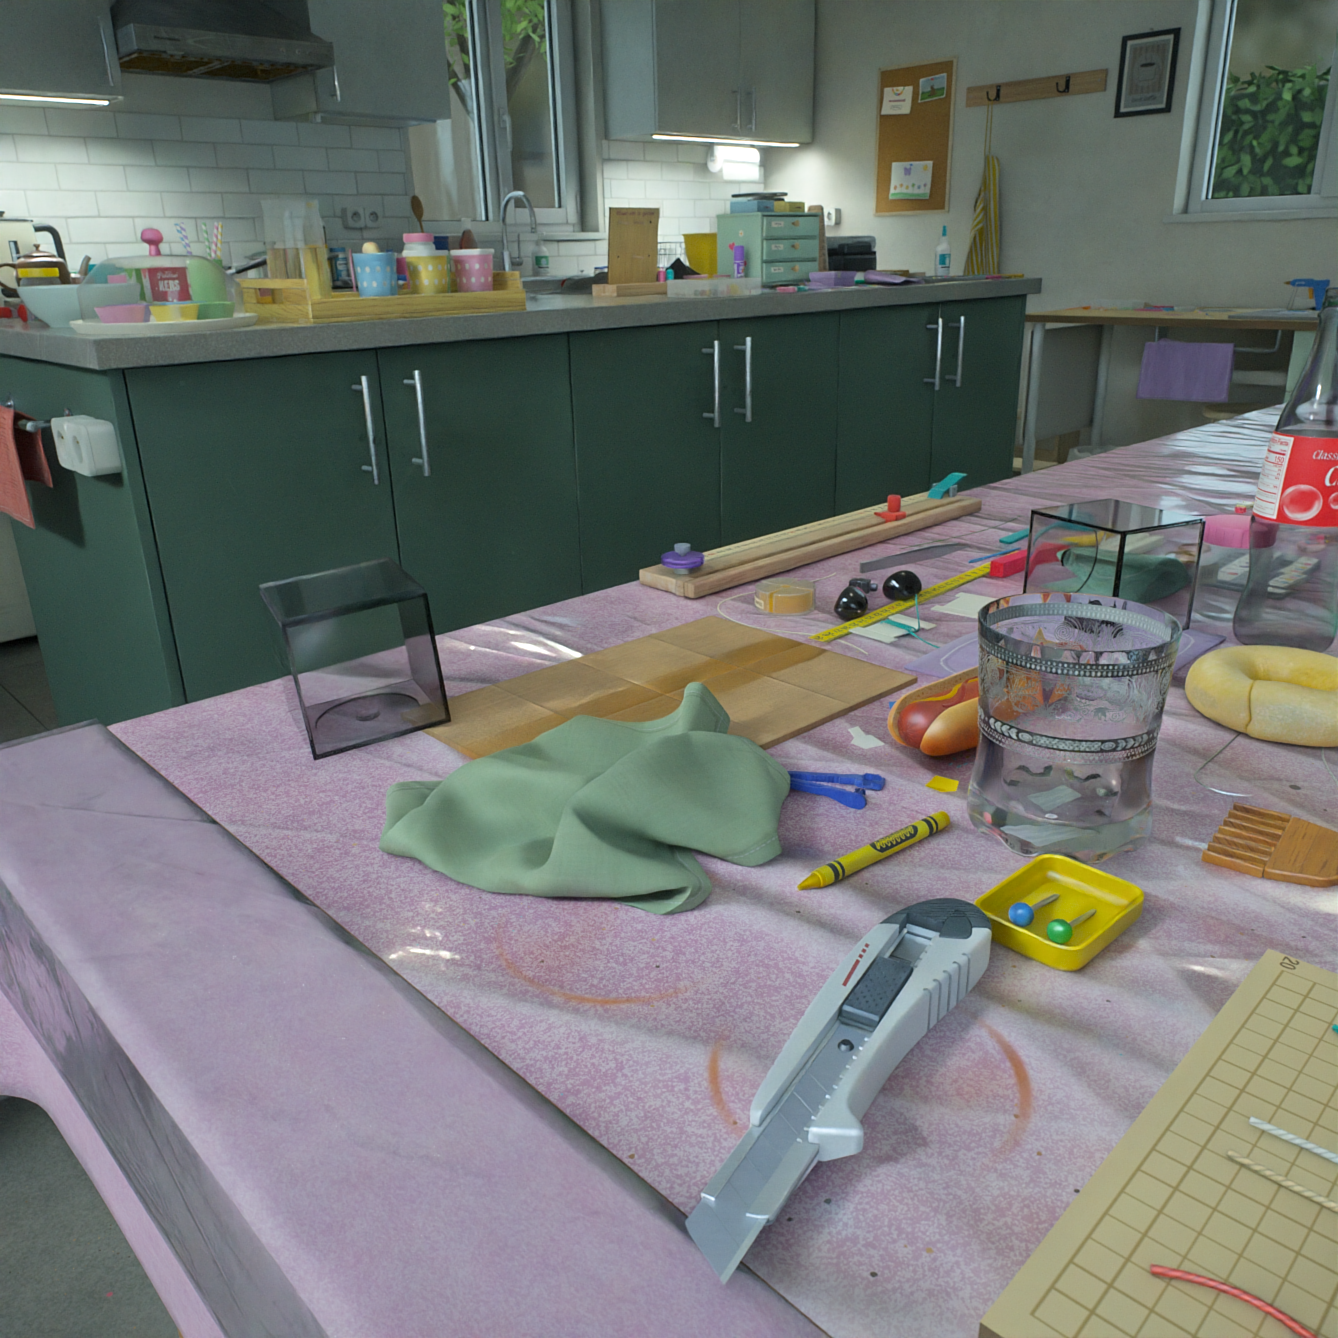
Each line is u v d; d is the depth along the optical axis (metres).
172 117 3.613
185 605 1.665
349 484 1.798
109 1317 1.134
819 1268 0.292
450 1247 0.301
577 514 2.141
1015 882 0.449
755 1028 0.382
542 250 4.599
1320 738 0.569
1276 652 0.639
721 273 2.690
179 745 0.617
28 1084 0.626
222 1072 0.367
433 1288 0.289
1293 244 3.856
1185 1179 0.299
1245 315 3.436
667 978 0.410
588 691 0.667
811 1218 0.307
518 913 0.452
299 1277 0.292
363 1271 0.294
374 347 1.741
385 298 1.764
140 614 1.689
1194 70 3.972
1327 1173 0.300
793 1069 0.338
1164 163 4.094
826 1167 0.324
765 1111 0.324
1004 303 2.946
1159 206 4.145
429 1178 0.323
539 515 2.073
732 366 2.320
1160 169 4.109
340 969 0.420
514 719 0.630
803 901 0.456
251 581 1.726
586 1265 0.295
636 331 2.124
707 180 5.203
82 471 1.567
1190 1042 0.370
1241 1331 0.257
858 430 2.656
